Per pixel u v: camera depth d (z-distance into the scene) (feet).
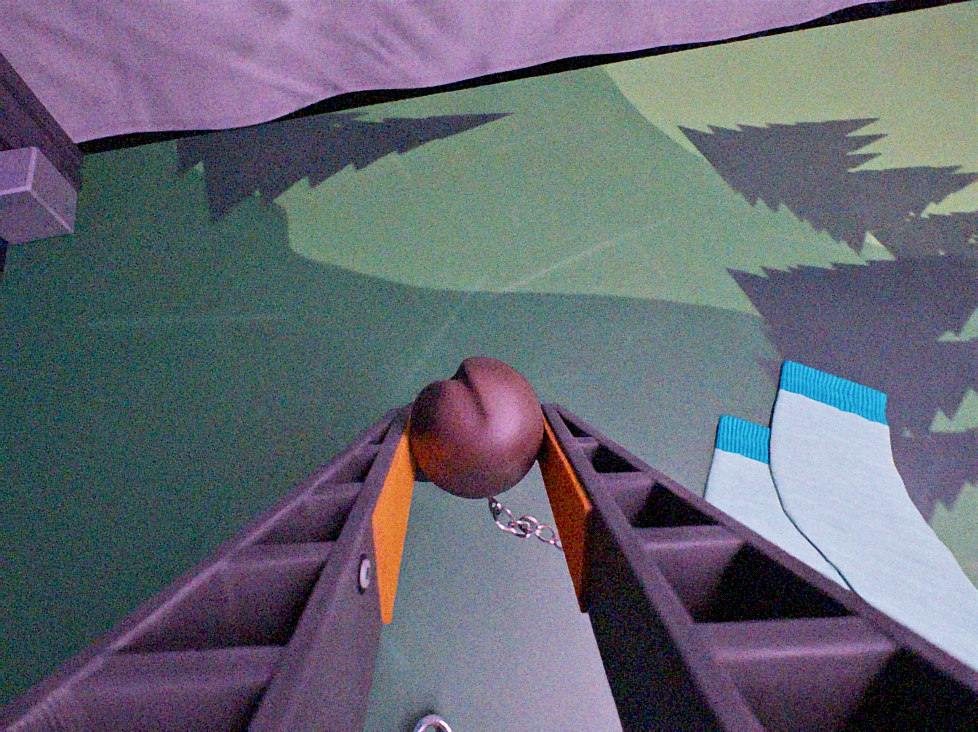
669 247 1.002
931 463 0.781
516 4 1.178
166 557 0.675
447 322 0.890
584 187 1.087
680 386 0.838
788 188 1.107
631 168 1.125
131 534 0.689
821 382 0.842
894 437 0.802
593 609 0.187
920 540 0.711
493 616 0.651
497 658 0.627
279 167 1.089
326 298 0.909
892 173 1.145
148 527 0.695
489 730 0.589
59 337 0.849
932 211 1.083
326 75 1.183
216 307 0.891
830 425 0.800
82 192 1.030
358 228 1.002
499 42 1.241
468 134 1.170
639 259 0.983
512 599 0.662
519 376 0.237
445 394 0.225
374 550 0.181
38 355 0.830
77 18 0.926
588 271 0.963
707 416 0.811
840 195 1.100
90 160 1.082
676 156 1.152
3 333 0.849
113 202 1.018
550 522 0.716
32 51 0.951
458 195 1.061
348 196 1.049
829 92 1.309
